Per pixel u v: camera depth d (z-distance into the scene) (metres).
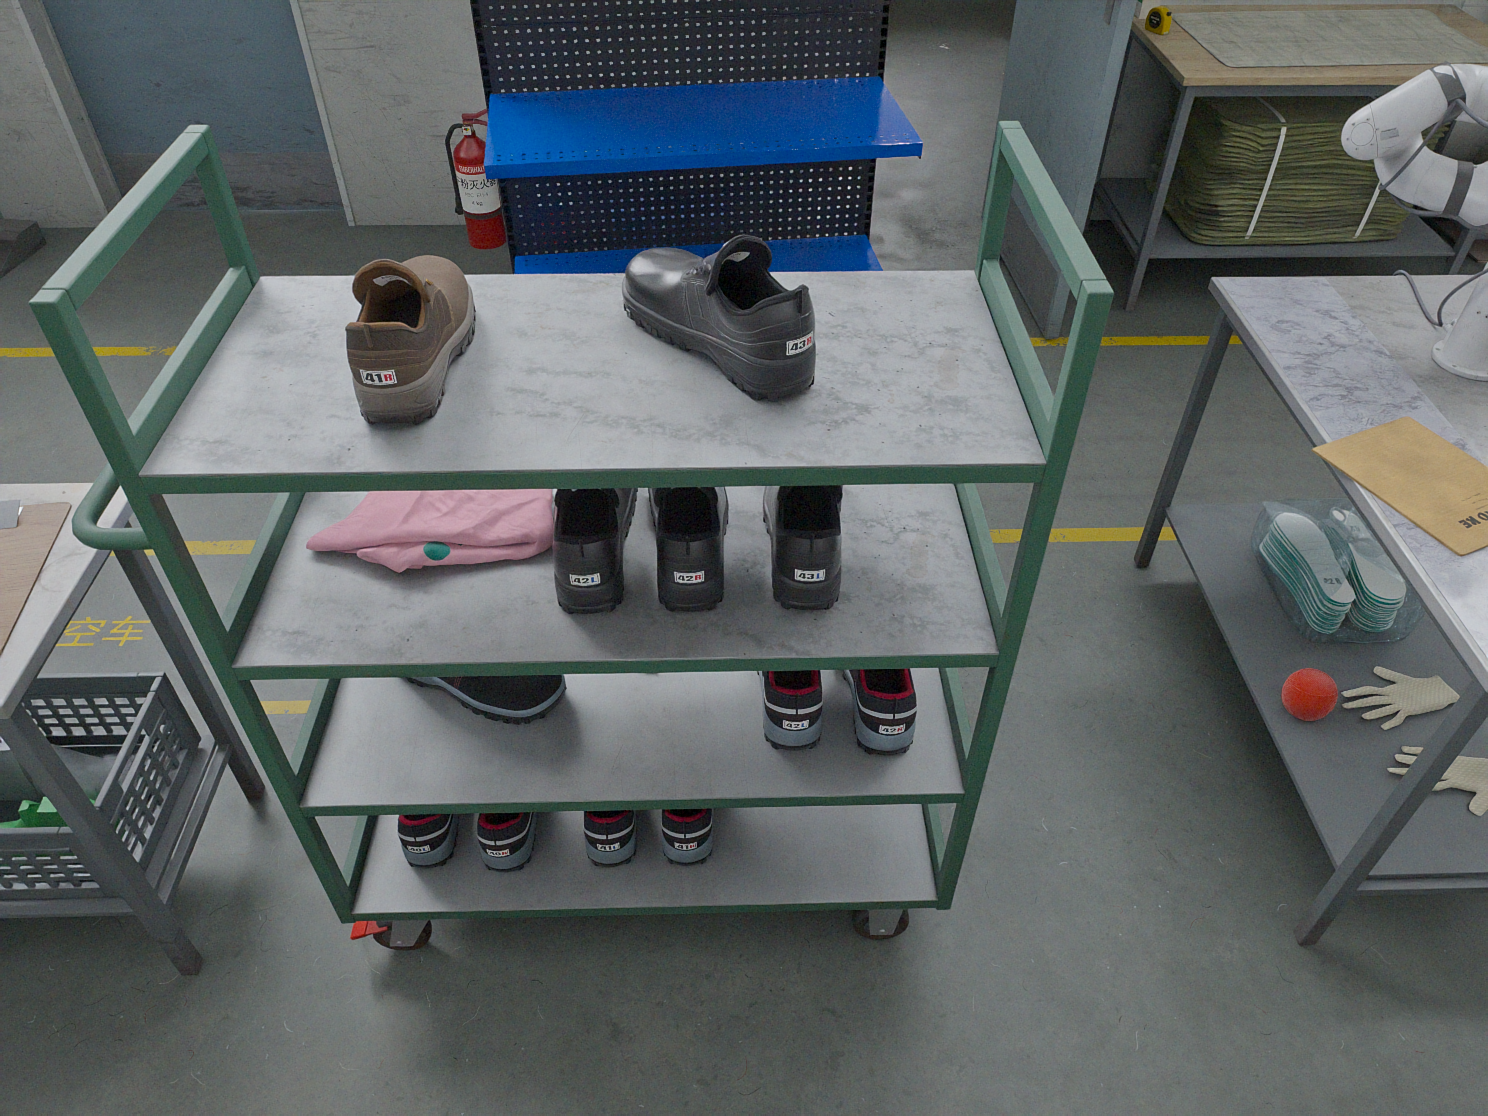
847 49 2.488
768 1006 1.821
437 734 1.616
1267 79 2.996
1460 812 1.886
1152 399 3.147
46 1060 1.749
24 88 3.577
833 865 1.794
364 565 1.450
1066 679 2.357
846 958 1.884
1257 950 1.899
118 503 1.603
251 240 3.845
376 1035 1.781
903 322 1.343
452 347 1.242
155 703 1.818
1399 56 3.087
